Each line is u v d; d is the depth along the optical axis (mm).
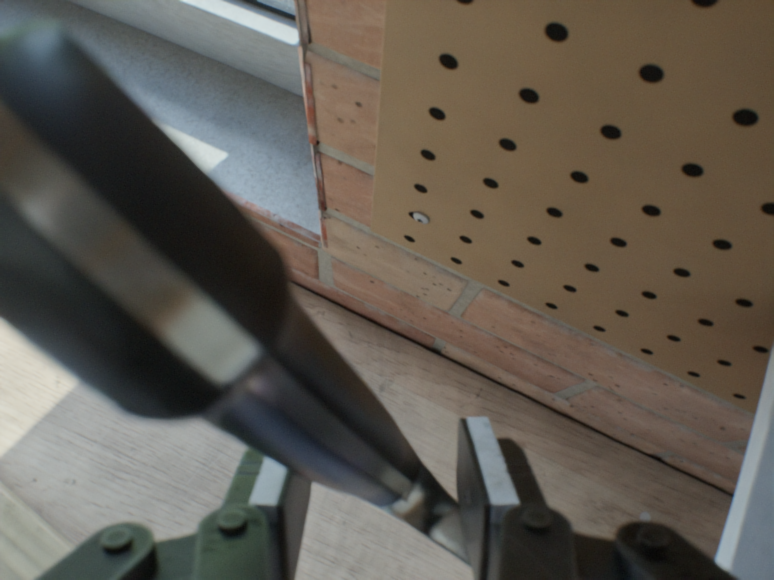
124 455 481
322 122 276
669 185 165
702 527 474
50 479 471
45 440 482
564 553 88
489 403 508
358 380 80
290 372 61
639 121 150
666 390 360
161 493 472
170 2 434
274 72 456
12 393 495
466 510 124
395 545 464
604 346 354
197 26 447
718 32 116
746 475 161
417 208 253
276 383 60
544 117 166
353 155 290
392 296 454
